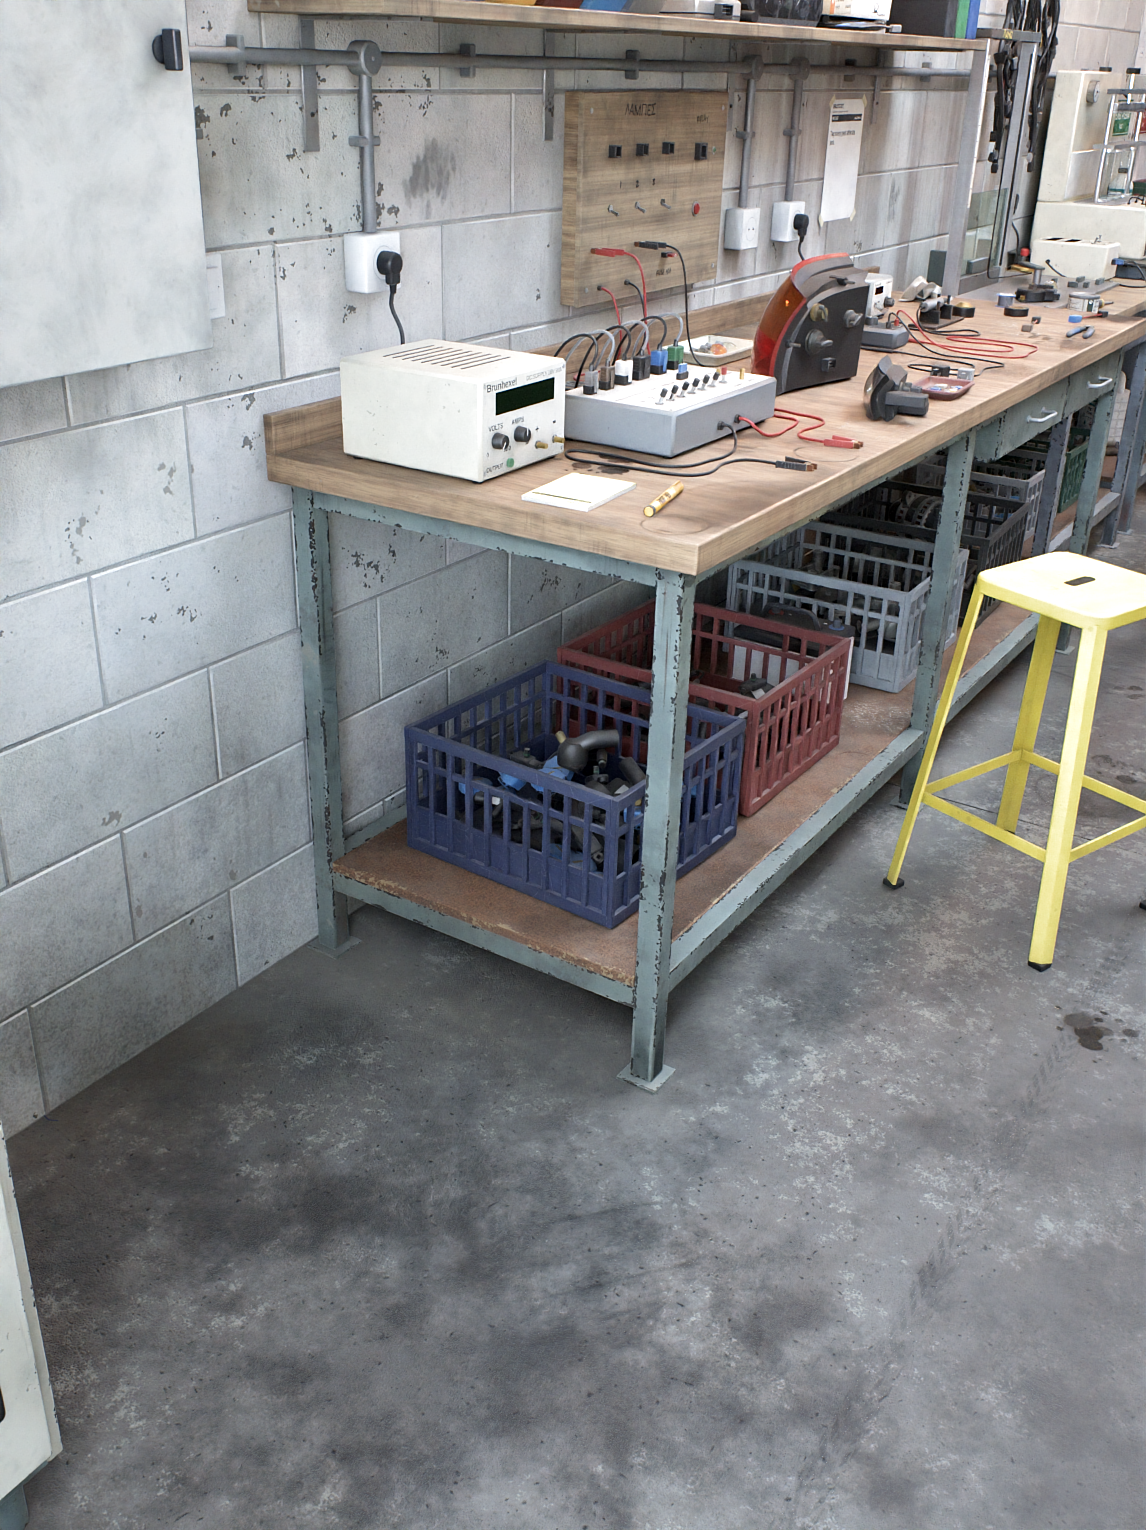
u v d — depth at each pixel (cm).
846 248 381.2
